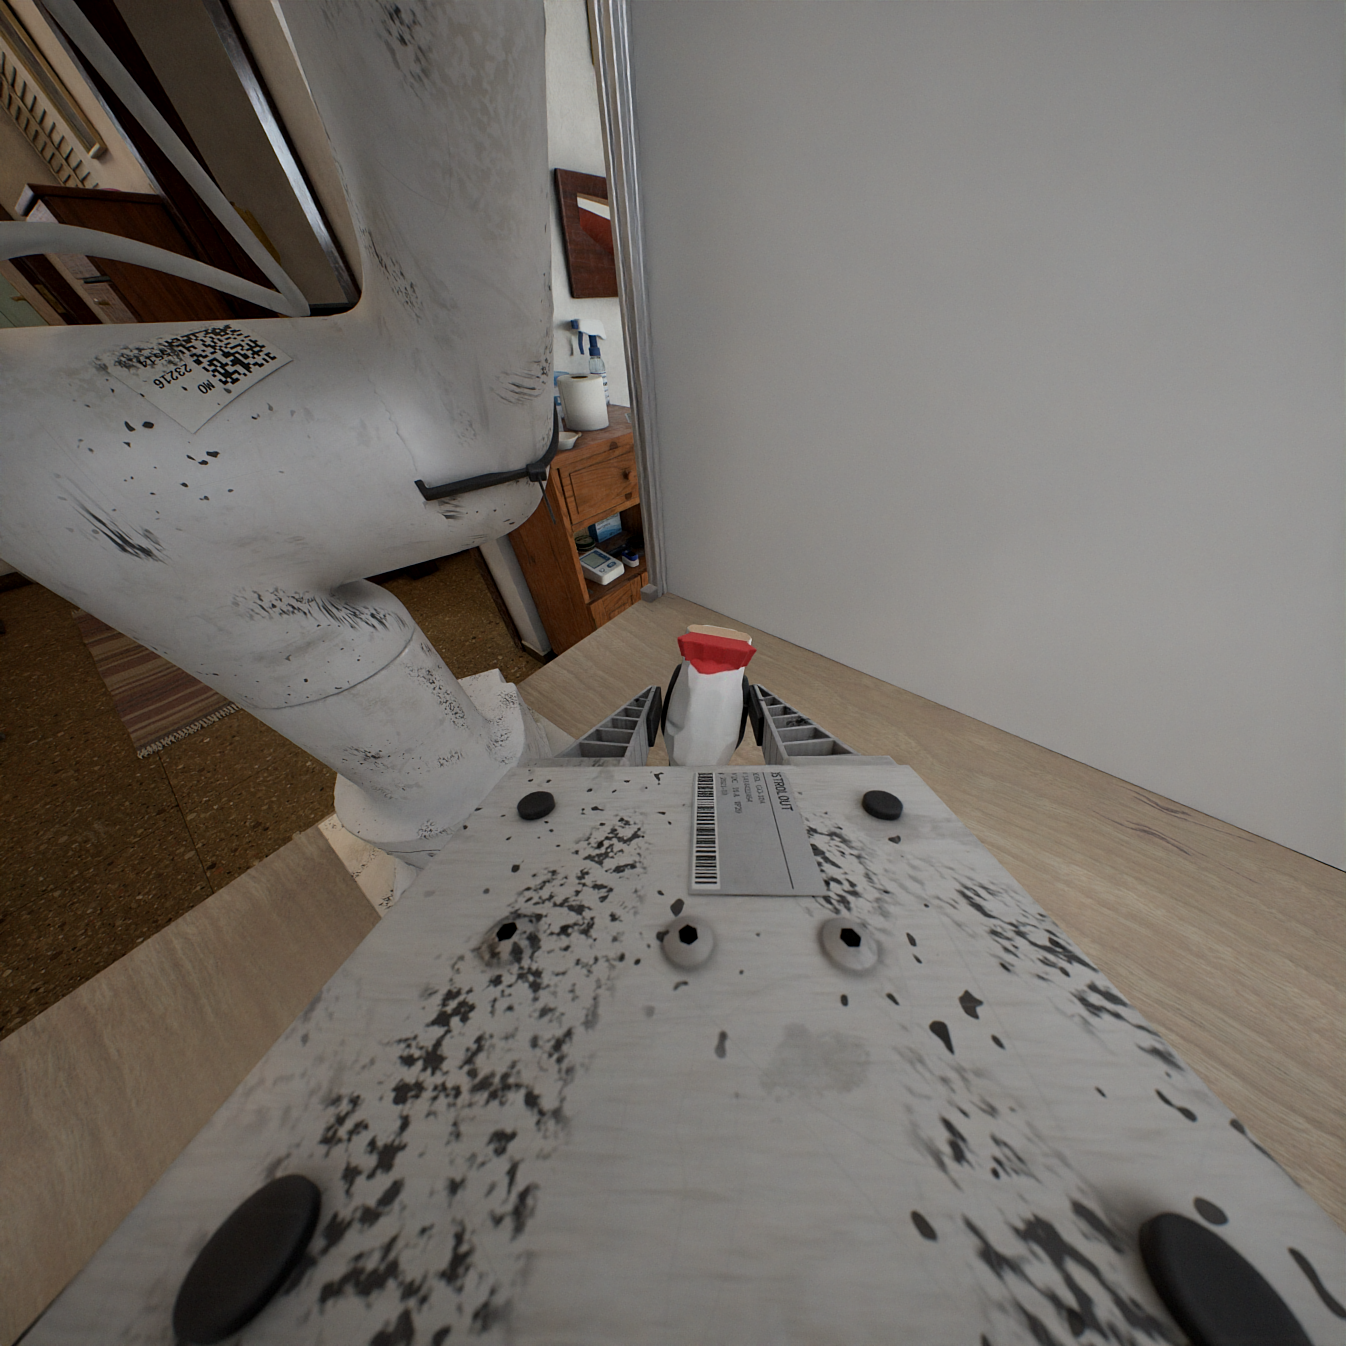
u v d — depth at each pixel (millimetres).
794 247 249
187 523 109
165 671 1524
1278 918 260
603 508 985
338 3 62
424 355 112
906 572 332
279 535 121
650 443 391
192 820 1100
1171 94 156
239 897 274
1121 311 193
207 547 113
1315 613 215
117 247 110
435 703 201
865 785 66
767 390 309
